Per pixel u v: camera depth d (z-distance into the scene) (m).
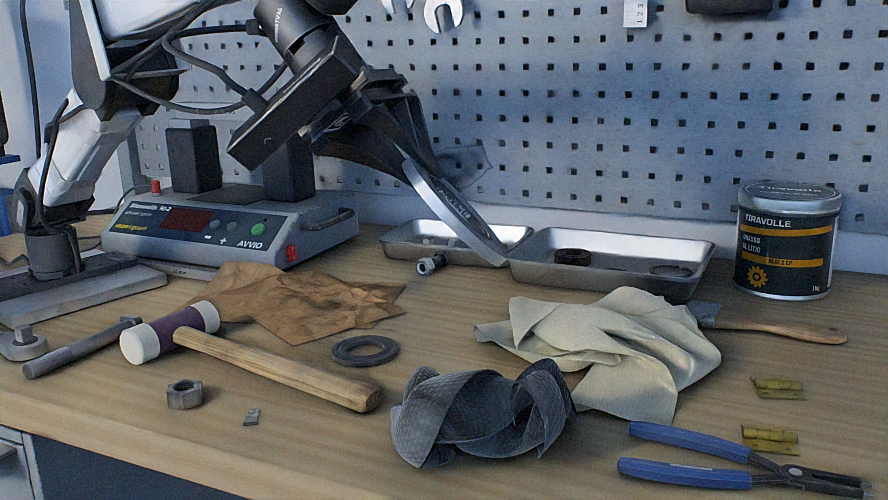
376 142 0.691
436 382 0.602
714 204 1.070
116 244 1.194
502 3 1.126
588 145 1.126
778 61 0.987
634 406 0.683
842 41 0.950
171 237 1.148
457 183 1.238
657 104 1.067
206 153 1.252
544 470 0.600
